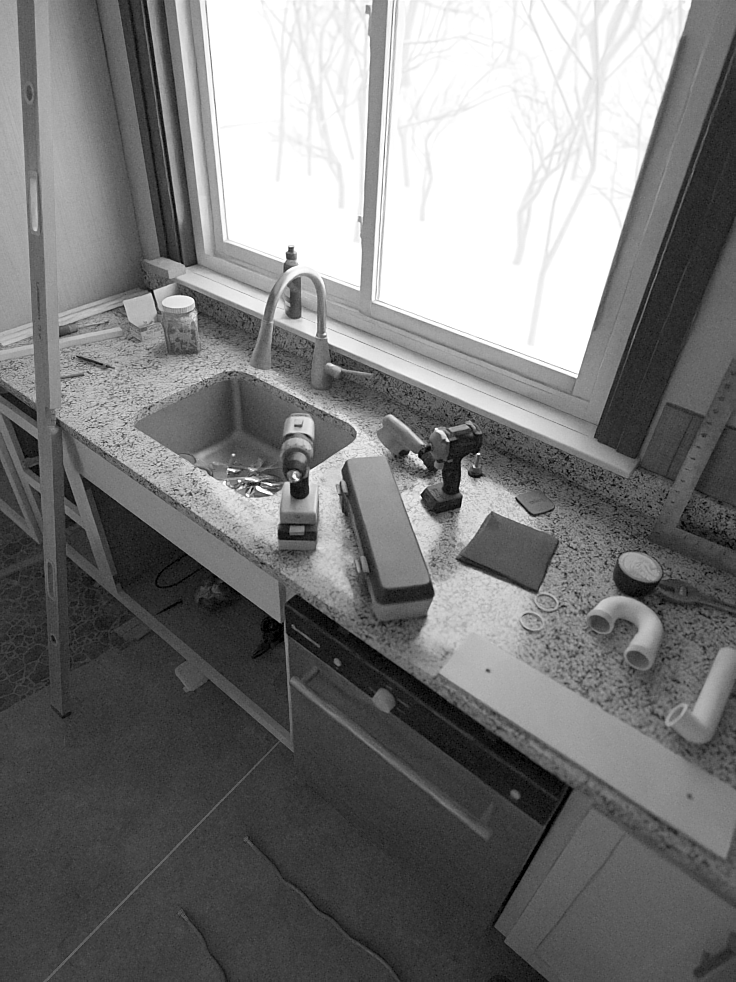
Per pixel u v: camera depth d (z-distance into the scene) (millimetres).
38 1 1186
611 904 1044
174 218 1956
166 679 2048
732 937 861
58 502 1619
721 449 1214
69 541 2251
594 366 1374
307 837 1694
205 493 1358
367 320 1723
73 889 1570
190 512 1318
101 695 1991
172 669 2078
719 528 1281
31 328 1899
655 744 947
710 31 985
